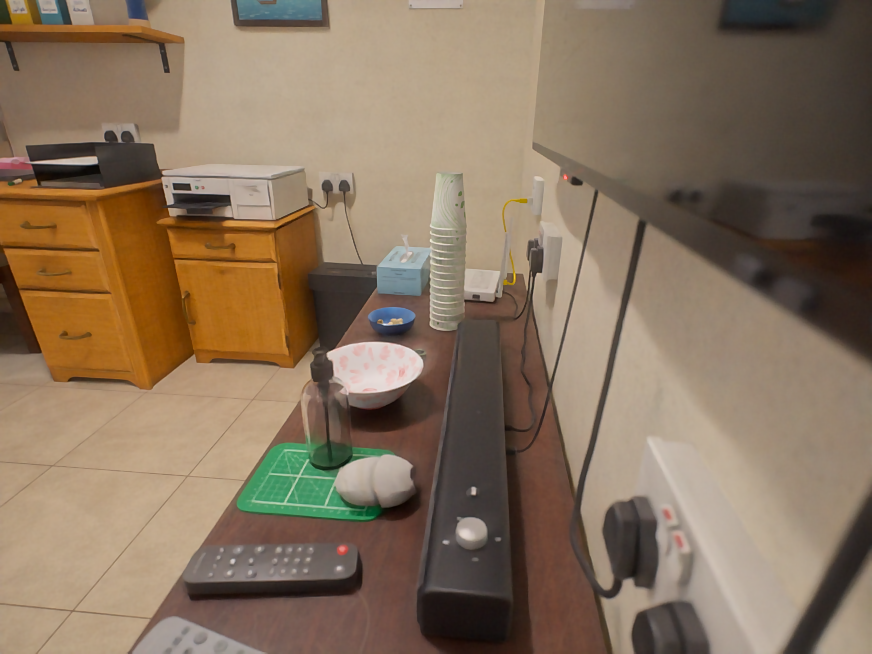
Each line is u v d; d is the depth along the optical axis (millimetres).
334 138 2049
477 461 561
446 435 612
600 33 394
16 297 1999
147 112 2070
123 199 1672
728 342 285
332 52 1914
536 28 1709
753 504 252
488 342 863
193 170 1799
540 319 1167
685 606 246
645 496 319
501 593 405
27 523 1241
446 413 663
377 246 2231
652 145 255
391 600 466
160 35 1800
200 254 1832
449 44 1867
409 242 2210
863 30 113
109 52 1984
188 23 1915
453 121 1981
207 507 1303
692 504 270
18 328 2356
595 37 412
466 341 866
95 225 1587
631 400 457
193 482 1391
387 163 2073
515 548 526
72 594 1060
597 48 402
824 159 124
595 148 390
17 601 1043
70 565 1128
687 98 212
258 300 1892
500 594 404
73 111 2095
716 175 182
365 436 706
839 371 197
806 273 129
